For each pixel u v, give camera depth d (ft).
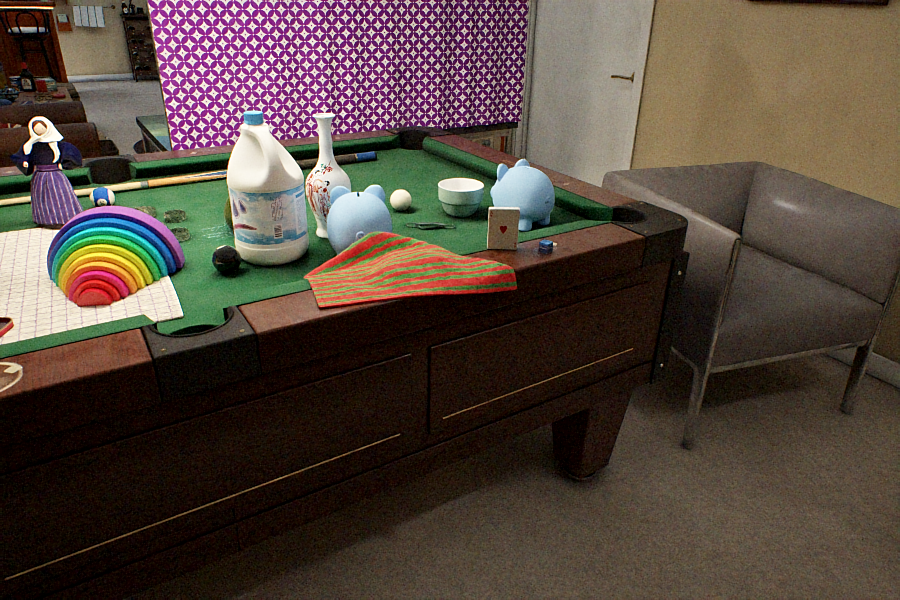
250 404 3.434
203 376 3.186
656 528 5.600
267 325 3.340
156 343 3.137
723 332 6.028
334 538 5.416
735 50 8.577
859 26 7.249
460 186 5.574
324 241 4.830
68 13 27.477
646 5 9.576
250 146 4.201
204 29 6.677
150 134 8.167
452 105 8.706
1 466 2.879
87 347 3.100
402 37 7.929
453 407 4.304
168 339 3.174
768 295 6.373
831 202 6.833
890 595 5.027
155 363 3.030
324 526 5.534
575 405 5.096
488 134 9.305
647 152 10.218
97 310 3.717
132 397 3.028
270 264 4.357
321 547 5.327
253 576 5.052
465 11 8.247
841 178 7.773
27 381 2.829
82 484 3.094
